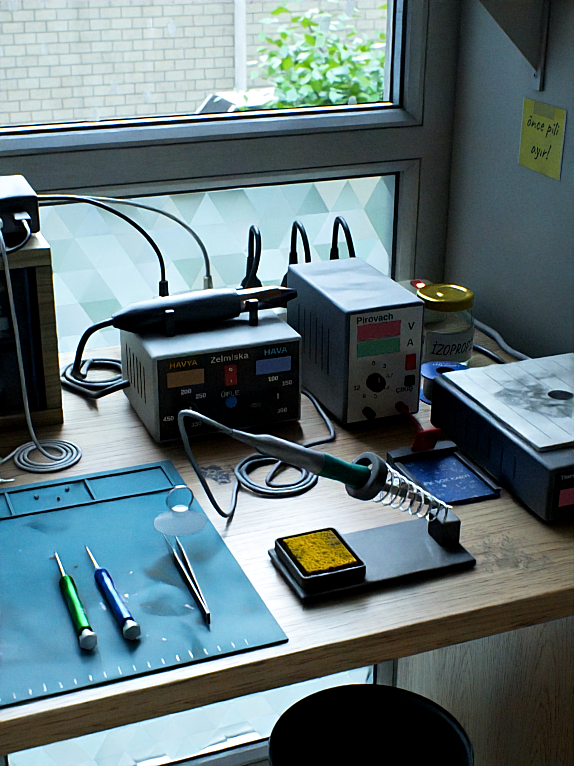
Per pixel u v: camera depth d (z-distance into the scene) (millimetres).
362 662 863
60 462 1095
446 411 1135
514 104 1339
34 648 836
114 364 1302
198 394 1122
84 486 1054
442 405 1141
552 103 1270
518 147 1344
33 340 1183
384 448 1133
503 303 1423
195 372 1112
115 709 796
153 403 1113
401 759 1537
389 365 1158
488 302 1455
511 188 1370
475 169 1439
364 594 905
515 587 916
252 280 1303
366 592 908
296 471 1088
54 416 1169
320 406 1220
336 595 904
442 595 905
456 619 882
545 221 1315
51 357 1146
